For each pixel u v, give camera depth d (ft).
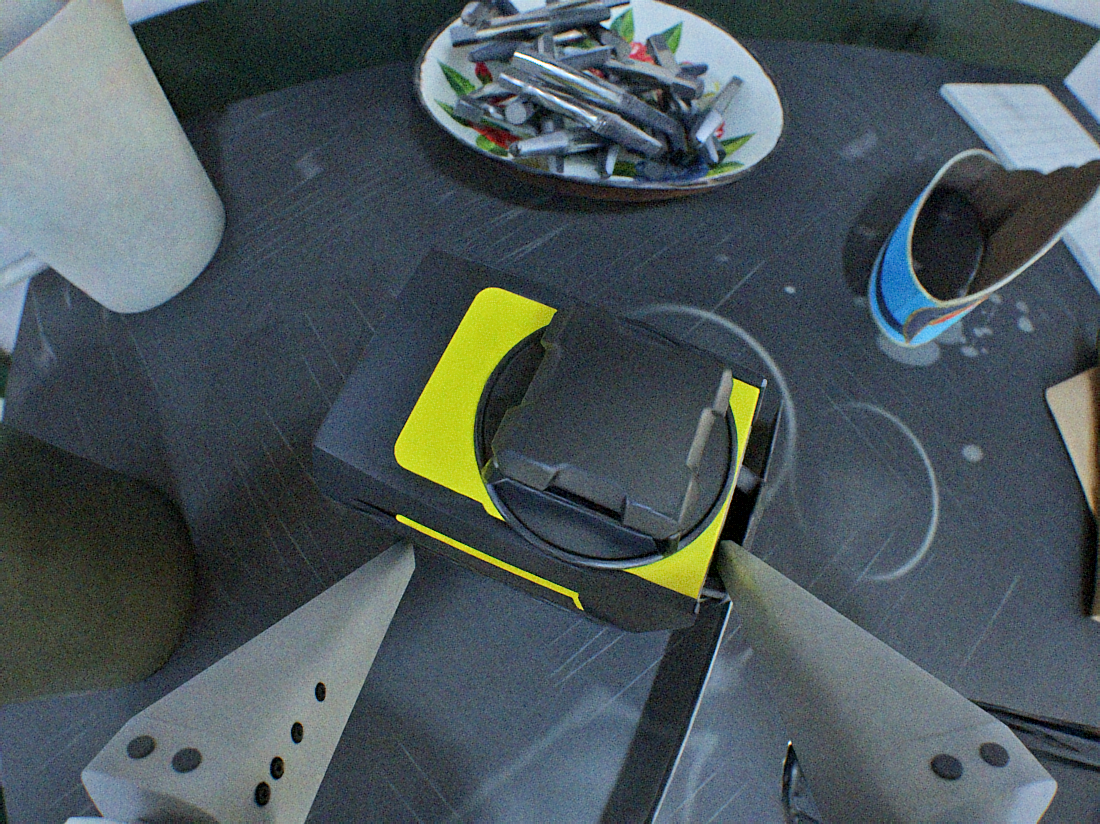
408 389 0.418
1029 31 1.144
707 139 0.727
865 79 1.139
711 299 0.838
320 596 0.354
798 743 0.262
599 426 0.349
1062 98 1.299
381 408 0.410
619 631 0.654
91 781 0.167
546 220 0.879
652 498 0.333
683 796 0.577
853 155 1.007
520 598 0.664
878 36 1.173
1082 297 0.927
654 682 0.631
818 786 0.230
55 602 0.384
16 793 0.494
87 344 0.763
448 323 0.440
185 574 0.619
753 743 0.603
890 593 0.678
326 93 0.997
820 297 0.855
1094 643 0.645
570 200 0.898
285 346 0.775
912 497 0.733
